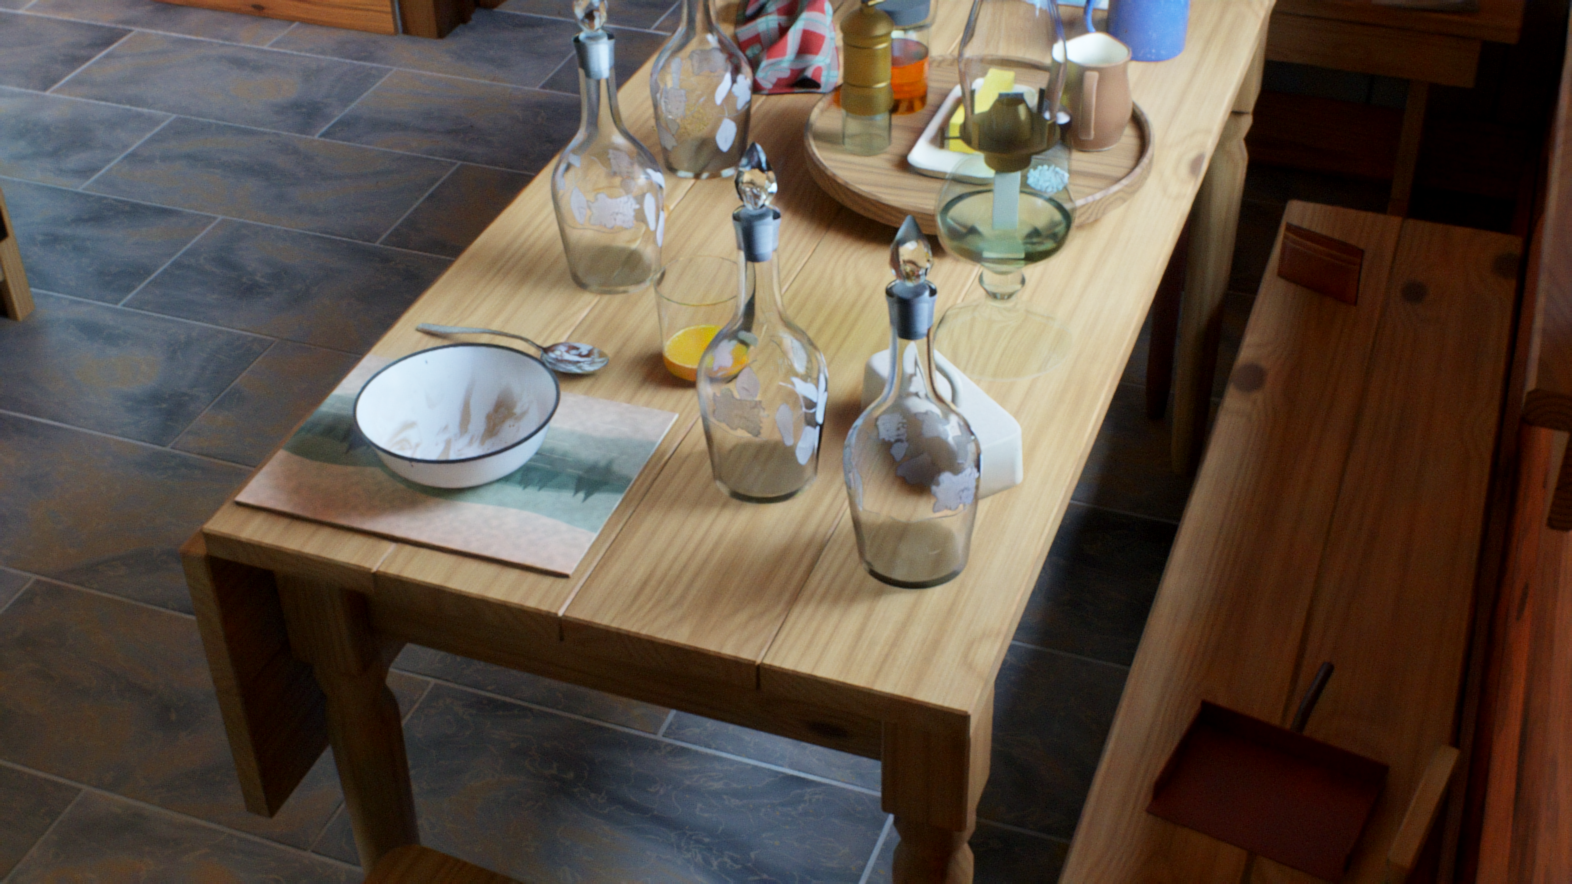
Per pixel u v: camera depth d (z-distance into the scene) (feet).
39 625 8.509
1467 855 5.565
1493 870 4.849
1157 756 5.709
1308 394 7.133
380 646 5.497
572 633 4.789
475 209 11.315
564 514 5.055
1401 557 6.394
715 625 4.728
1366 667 5.985
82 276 10.827
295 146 11.985
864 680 4.565
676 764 7.772
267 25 13.403
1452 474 6.738
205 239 11.116
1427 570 6.339
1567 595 4.245
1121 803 5.566
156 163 11.856
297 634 5.420
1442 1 9.676
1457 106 10.970
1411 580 6.302
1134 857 5.405
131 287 10.722
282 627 5.557
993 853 7.368
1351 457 6.832
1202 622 6.166
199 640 8.412
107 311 10.532
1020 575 4.850
